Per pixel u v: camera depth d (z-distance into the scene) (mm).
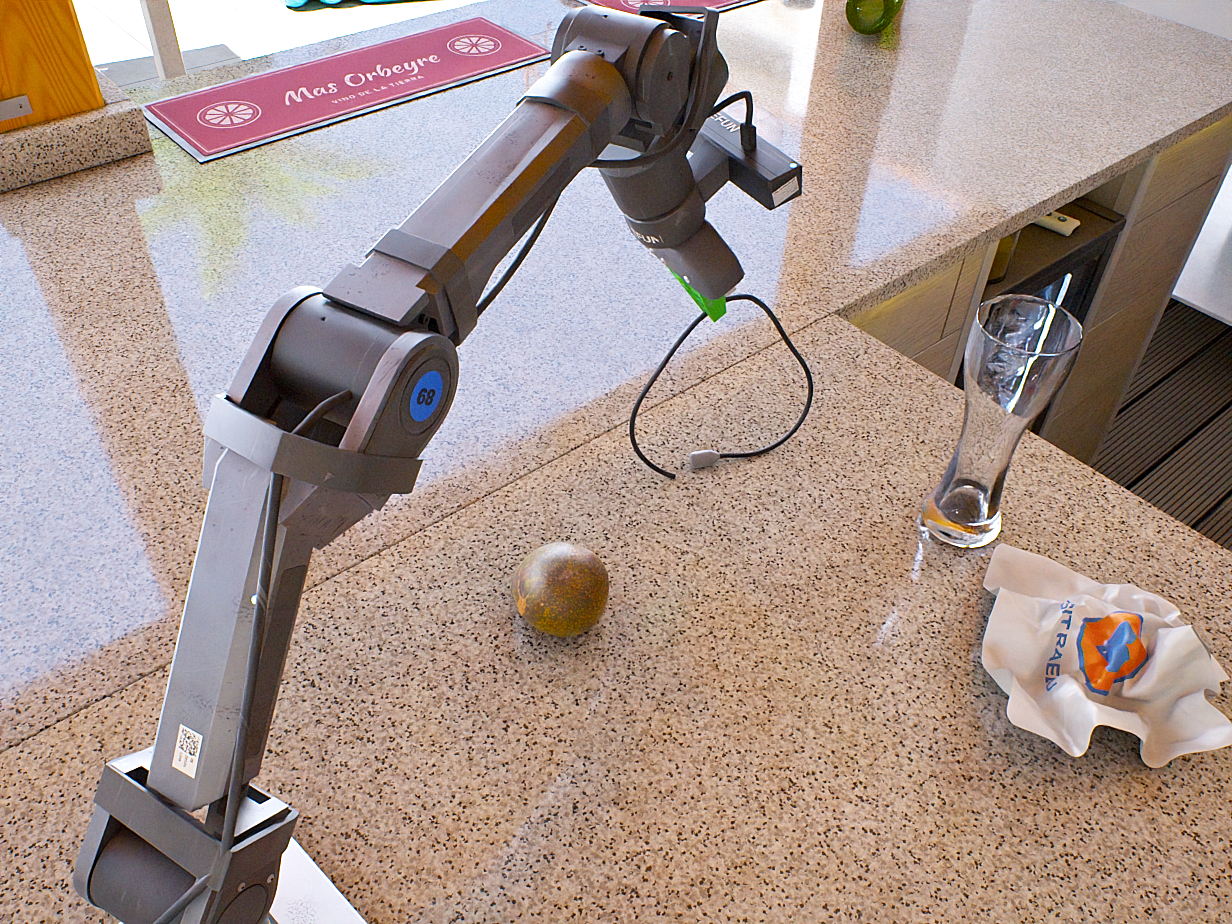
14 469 966
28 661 812
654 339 1147
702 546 924
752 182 747
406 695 800
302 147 1449
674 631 854
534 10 1858
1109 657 805
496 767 758
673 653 838
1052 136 1553
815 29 1835
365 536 919
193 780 511
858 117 1578
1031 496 984
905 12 1912
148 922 520
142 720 777
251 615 492
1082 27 1886
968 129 1560
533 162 574
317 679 808
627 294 1210
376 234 1288
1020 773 768
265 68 1639
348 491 485
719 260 767
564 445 1015
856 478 995
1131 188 1704
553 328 1156
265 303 1173
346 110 1529
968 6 1946
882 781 760
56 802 727
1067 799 754
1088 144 1537
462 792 743
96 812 533
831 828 732
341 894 674
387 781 747
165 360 1092
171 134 1459
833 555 921
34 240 1253
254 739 523
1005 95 1656
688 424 1044
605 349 1131
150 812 517
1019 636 819
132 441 1000
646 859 711
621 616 863
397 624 850
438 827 723
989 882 706
